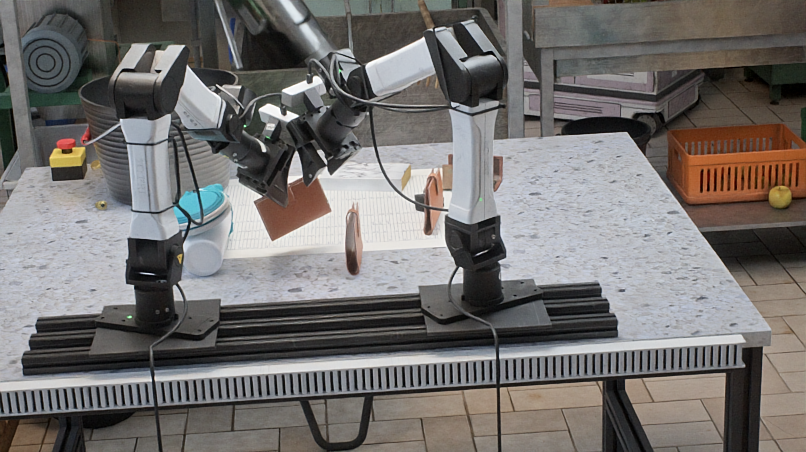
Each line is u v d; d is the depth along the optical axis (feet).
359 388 7.807
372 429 13.081
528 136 21.079
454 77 7.622
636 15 14.382
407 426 13.104
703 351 7.860
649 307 8.294
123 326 8.011
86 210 10.272
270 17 15.024
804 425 12.798
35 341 8.006
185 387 7.753
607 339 7.925
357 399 13.638
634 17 14.388
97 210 10.261
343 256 9.236
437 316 7.924
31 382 7.771
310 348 7.886
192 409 13.598
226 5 16.638
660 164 19.639
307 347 7.883
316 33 15.229
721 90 22.885
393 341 7.900
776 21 14.484
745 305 8.261
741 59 14.828
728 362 7.887
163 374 7.790
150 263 7.907
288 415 13.402
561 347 7.881
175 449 12.900
